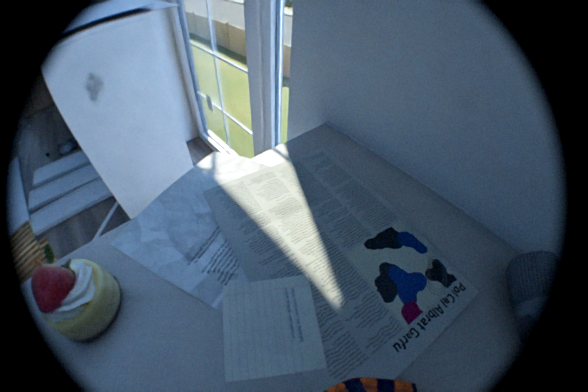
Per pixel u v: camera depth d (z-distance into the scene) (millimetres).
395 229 299
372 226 301
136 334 213
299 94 476
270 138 1111
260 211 311
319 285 251
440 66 264
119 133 914
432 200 338
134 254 266
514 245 288
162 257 266
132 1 823
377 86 342
